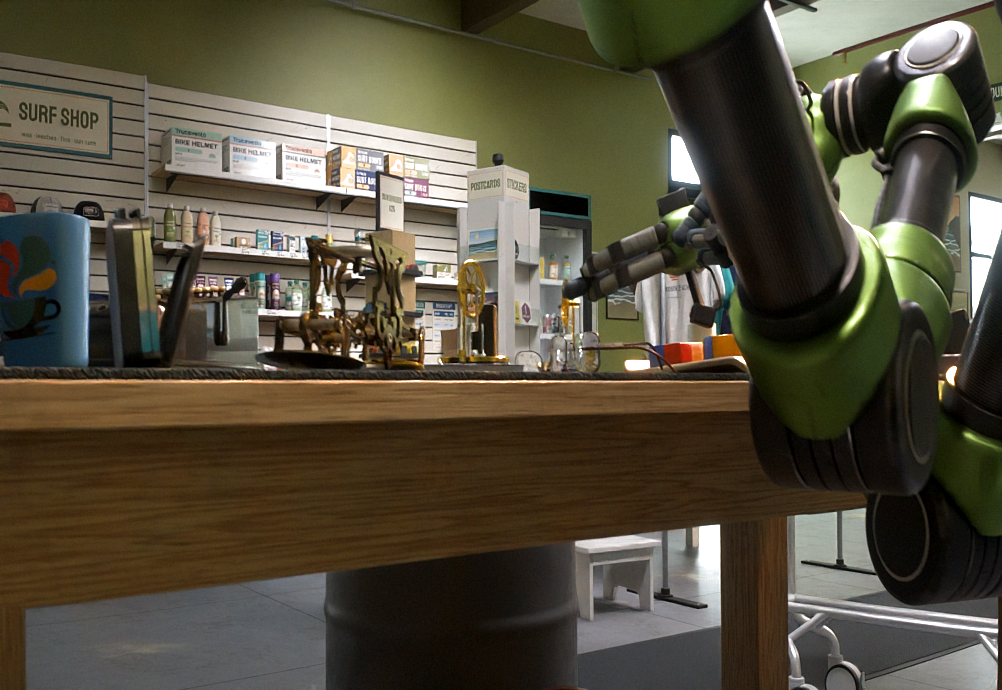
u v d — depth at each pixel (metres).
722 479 0.944
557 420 0.828
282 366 0.781
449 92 7.120
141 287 0.625
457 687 1.610
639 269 1.057
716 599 4.485
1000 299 0.717
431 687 1.611
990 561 0.765
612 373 0.818
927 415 0.610
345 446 0.713
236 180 5.901
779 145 0.501
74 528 0.606
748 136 0.494
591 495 0.848
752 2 0.437
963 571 0.760
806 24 7.796
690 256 1.055
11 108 5.413
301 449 0.693
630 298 8.103
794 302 0.556
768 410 0.623
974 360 0.741
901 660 3.428
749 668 1.784
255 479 0.673
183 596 4.628
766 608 1.783
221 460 0.660
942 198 0.754
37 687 3.188
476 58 7.264
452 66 7.140
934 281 0.684
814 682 3.190
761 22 0.472
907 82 0.832
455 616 1.612
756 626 1.772
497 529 0.790
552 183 7.659
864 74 0.871
